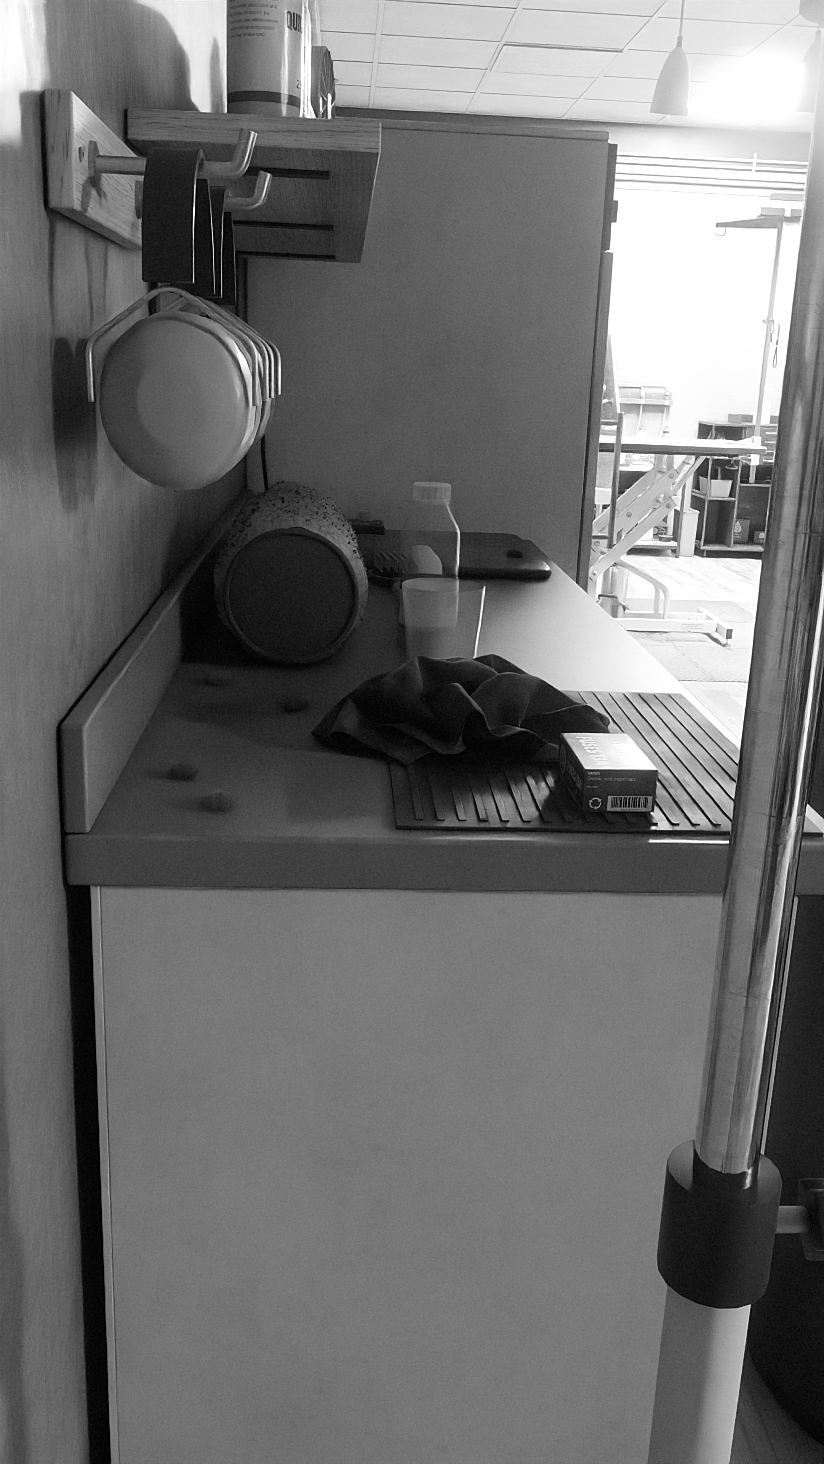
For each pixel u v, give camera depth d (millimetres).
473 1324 900
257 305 2103
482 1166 864
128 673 906
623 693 1159
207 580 1441
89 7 808
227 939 805
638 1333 912
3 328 620
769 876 524
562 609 1571
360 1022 827
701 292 8349
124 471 976
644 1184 876
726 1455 611
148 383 714
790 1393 1444
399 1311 893
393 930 810
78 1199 857
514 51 6312
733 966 540
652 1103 858
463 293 2118
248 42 967
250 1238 869
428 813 827
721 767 951
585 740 894
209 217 789
